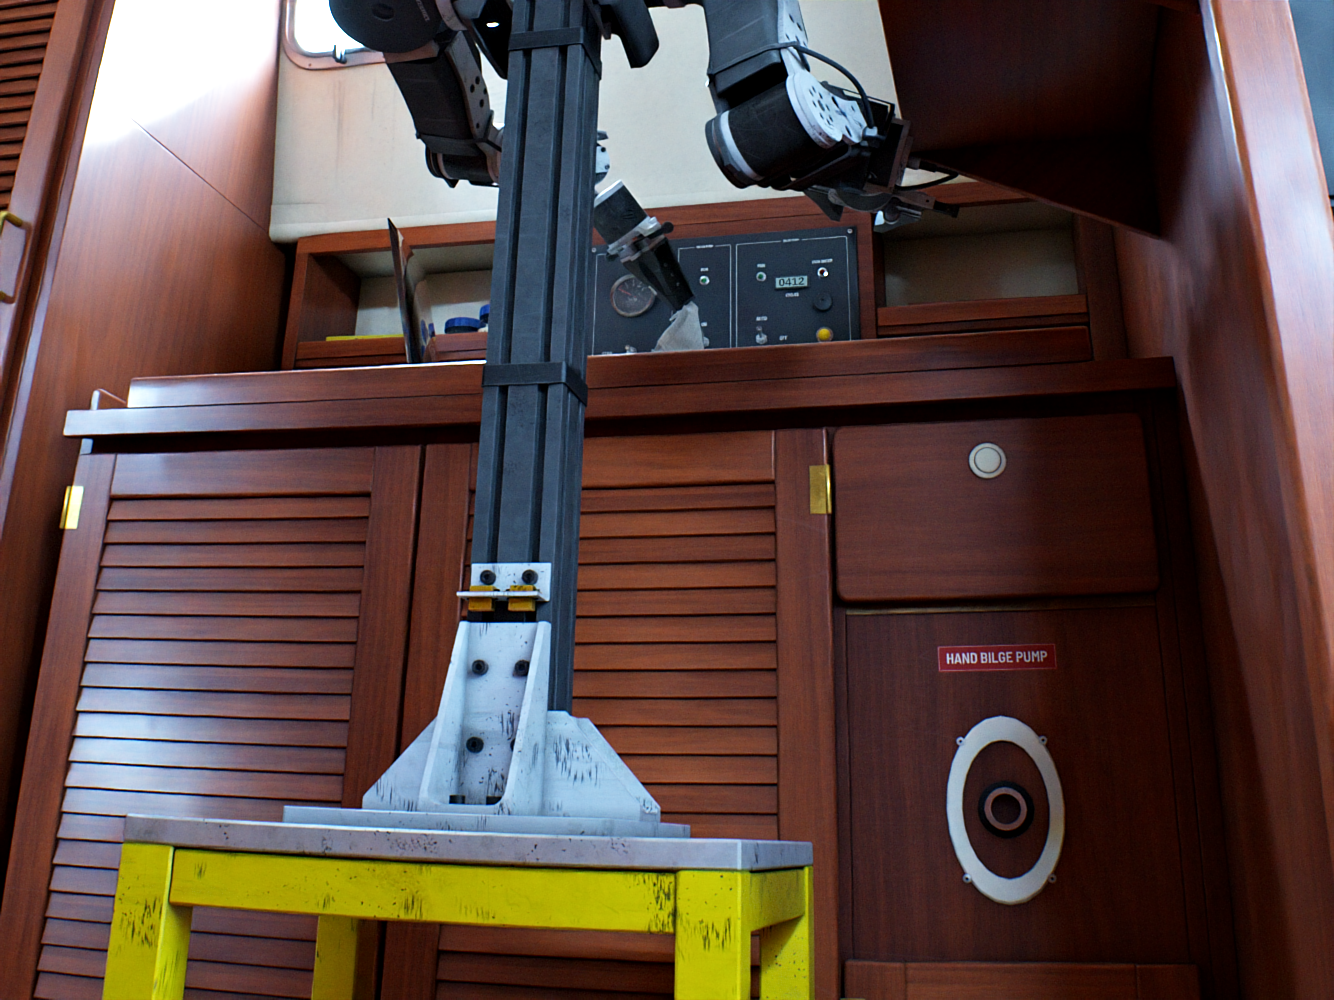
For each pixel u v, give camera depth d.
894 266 2.015
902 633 1.235
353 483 1.408
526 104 1.151
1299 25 0.937
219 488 1.441
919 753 1.187
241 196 2.001
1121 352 1.705
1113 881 1.106
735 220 1.911
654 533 1.316
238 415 1.454
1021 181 1.323
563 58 1.163
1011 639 1.211
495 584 0.968
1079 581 1.202
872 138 1.078
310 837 0.780
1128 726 1.156
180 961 0.787
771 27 1.068
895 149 1.215
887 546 1.256
